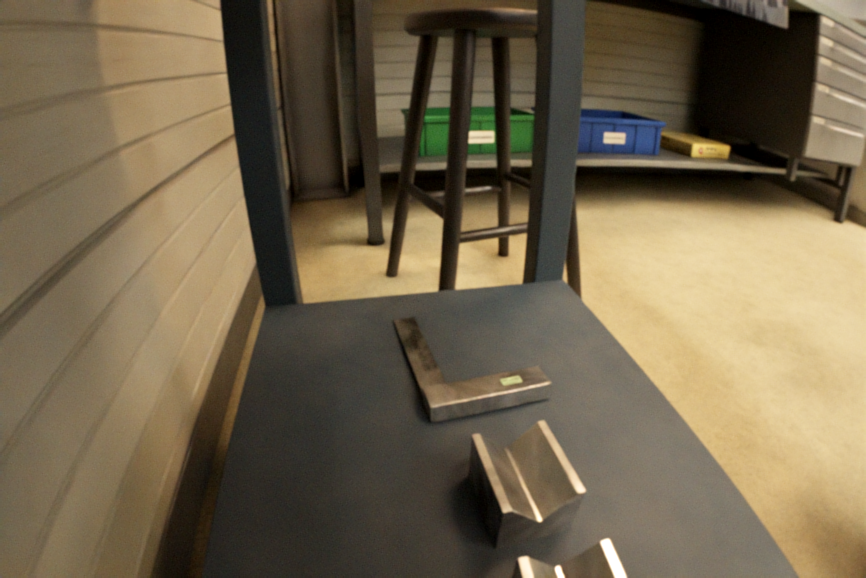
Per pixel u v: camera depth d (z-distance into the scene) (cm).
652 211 143.6
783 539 38.6
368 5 90.7
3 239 21.9
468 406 33.4
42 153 25.8
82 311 31.2
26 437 22.2
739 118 147.5
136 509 34.6
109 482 31.3
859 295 87.8
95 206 33.8
